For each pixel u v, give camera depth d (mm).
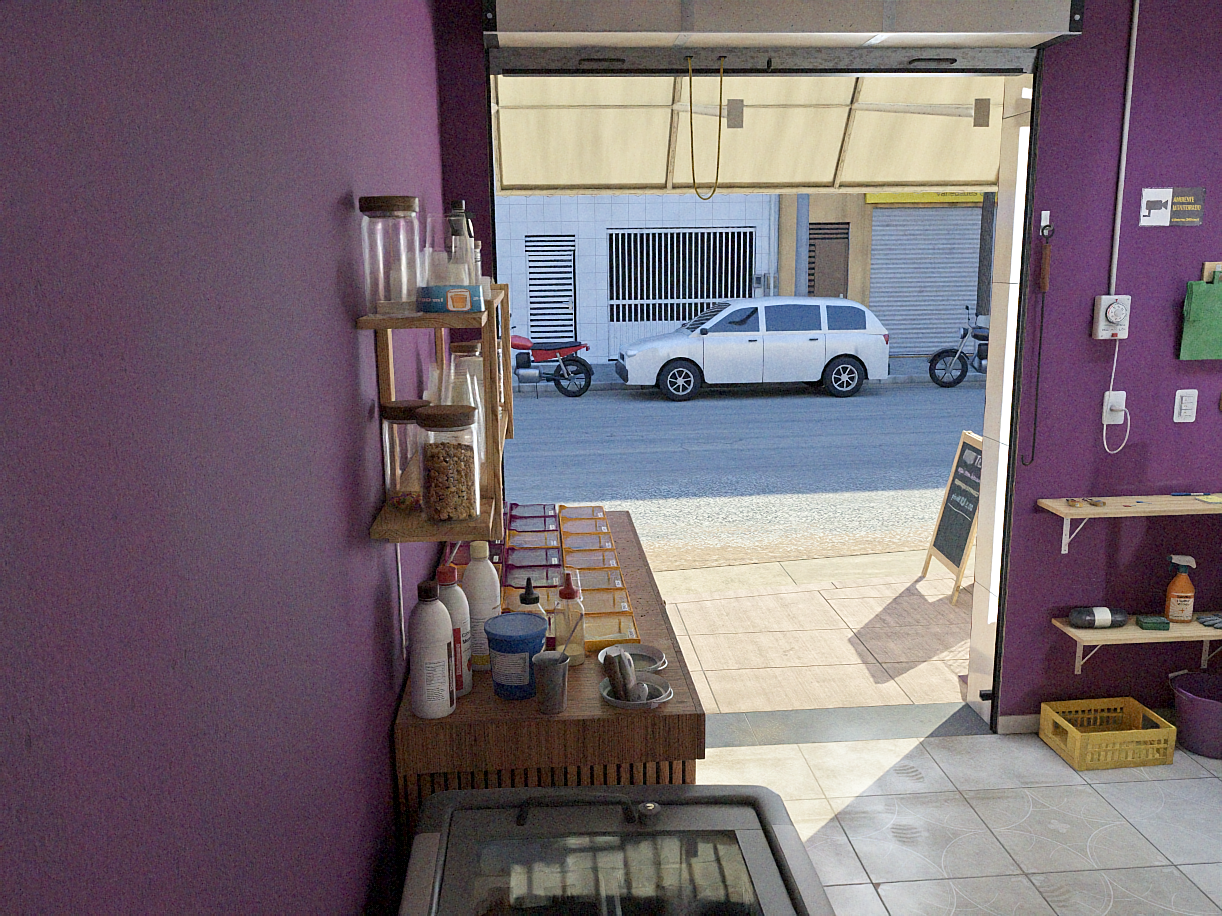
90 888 608
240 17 980
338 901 1318
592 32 2932
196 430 820
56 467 580
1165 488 3613
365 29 1740
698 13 2947
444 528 1640
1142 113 3342
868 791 3371
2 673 516
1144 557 3660
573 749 1794
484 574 1960
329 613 1312
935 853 3018
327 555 1310
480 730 1773
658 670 1986
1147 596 3692
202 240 849
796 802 3309
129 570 679
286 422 1115
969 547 5055
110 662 645
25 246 552
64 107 603
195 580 808
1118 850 3019
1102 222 3404
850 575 5630
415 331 2346
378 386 1773
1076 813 3220
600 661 1991
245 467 955
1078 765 3475
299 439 1174
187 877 772
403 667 1988
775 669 4364
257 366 1005
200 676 813
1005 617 3669
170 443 761
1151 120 3348
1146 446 3576
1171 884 2855
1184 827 3133
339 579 1383
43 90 578
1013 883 2870
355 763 1461
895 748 3655
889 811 3248
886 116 5018
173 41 792
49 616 567
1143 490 3608
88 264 630
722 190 5252
